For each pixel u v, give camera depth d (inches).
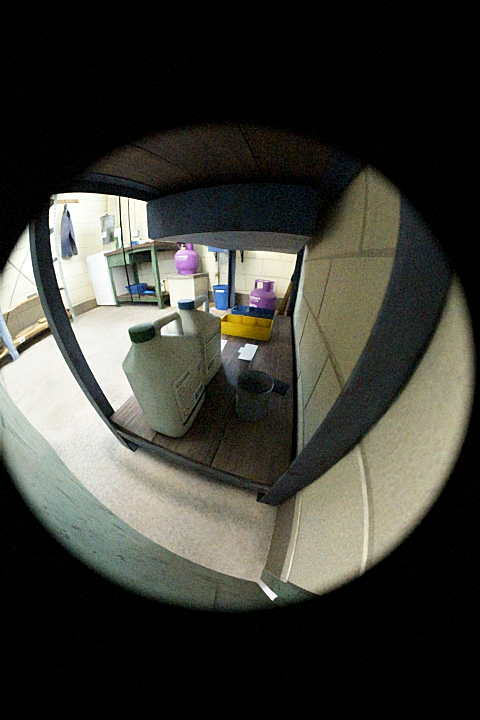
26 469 4.38
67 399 25.89
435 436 2.22
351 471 5.71
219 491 16.67
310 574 3.96
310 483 9.53
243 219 13.20
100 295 81.14
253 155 7.53
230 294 52.68
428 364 3.01
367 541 2.76
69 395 26.84
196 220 14.29
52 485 6.14
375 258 6.14
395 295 2.83
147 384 11.40
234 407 19.63
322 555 4.31
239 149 6.67
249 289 76.69
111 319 65.18
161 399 12.24
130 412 18.05
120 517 12.58
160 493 15.84
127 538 7.58
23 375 30.08
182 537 12.12
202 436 16.22
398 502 2.53
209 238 19.61
